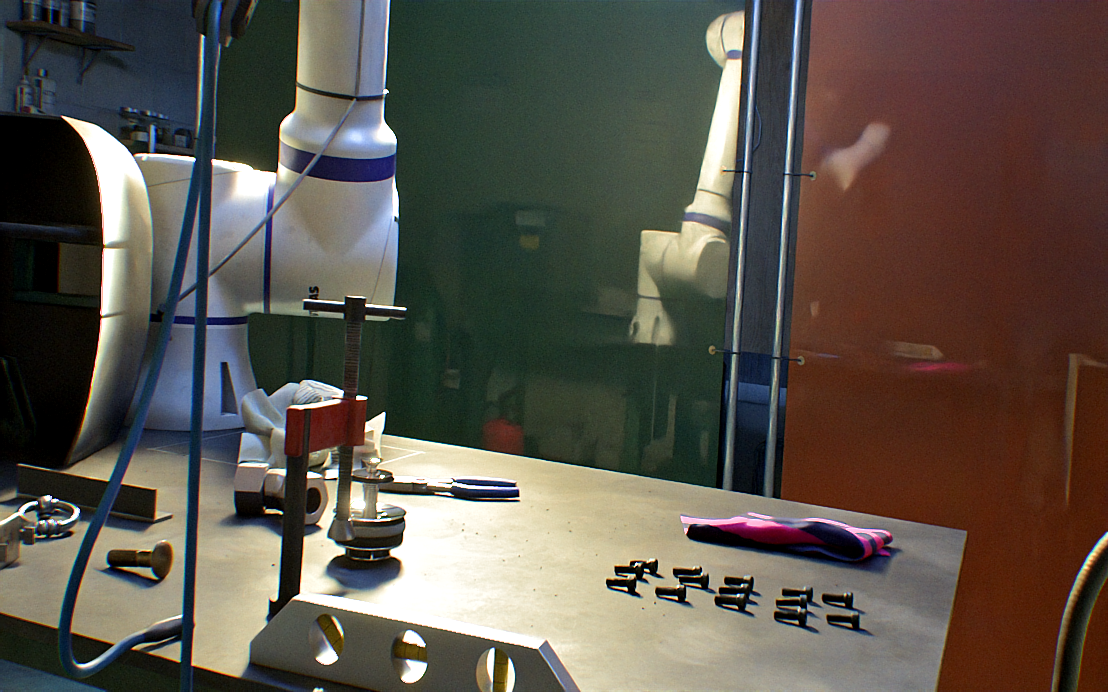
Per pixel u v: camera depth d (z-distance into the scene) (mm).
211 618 778
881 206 2228
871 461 2245
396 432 2644
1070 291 2107
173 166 1429
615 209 2432
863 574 1035
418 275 2614
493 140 2536
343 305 878
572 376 2478
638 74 2406
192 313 1444
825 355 2274
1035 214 2126
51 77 4562
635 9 2406
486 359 2554
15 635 844
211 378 1455
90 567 864
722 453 4265
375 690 679
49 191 1378
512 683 708
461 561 962
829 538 1074
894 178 2218
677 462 2393
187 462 1255
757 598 931
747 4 4361
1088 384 2099
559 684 641
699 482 2376
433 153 2592
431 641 666
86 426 1200
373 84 1478
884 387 2233
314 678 690
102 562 879
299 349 2738
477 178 2553
